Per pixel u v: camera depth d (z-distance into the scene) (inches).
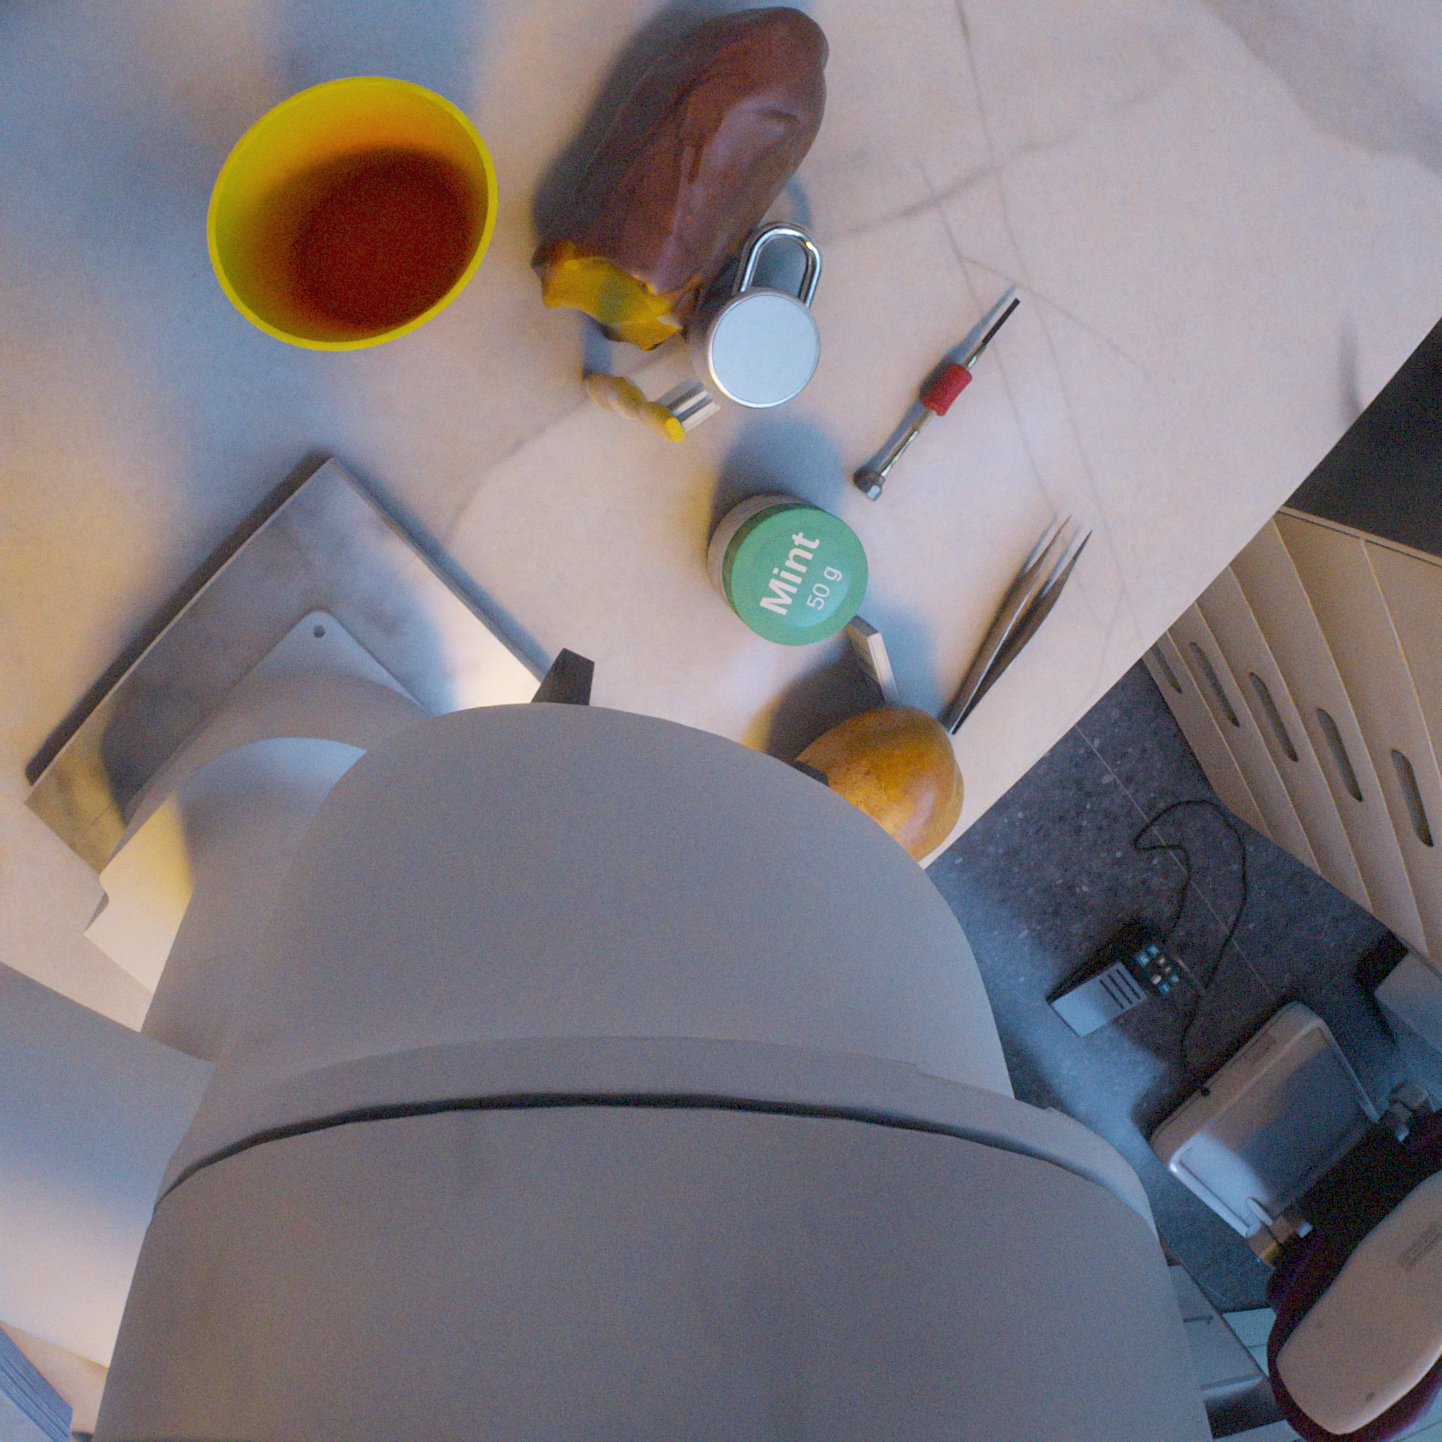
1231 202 16.74
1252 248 17.16
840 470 17.14
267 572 15.11
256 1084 2.24
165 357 14.07
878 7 14.33
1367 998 83.90
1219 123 16.10
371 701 15.09
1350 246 17.55
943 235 16.04
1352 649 37.15
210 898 11.19
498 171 14.26
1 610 14.69
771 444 16.75
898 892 3.71
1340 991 82.16
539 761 3.46
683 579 17.24
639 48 13.94
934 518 17.79
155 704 15.36
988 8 14.61
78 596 14.99
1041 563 18.14
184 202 13.24
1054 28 14.93
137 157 12.73
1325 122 16.43
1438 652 30.95
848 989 3.06
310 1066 2.20
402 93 9.59
